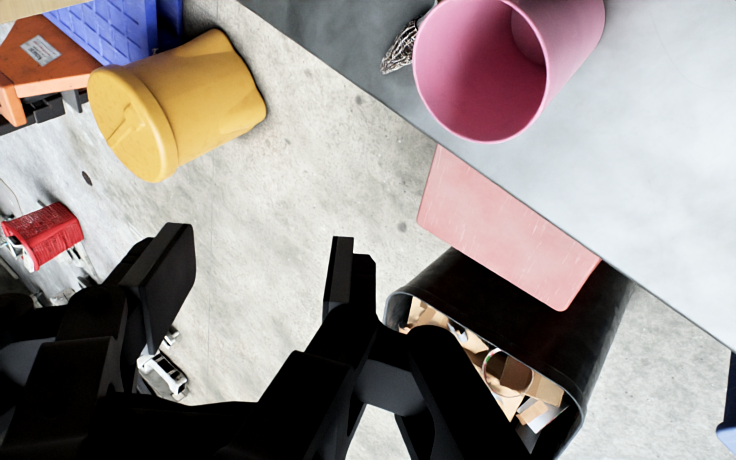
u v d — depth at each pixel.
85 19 1.871
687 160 0.309
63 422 0.084
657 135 0.313
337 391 0.095
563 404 0.937
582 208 0.368
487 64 0.315
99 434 0.090
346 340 0.115
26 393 0.089
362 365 0.113
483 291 0.949
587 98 0.327
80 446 0.078
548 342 0.874
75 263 4.119
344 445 0.113
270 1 0.454
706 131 0.295
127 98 1.430
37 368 0.094
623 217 0.352
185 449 0.088
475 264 1.002
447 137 0.410
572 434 0.848
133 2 1.630
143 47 1.717
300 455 0.082
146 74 1.477
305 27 0.444
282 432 0.089
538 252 0.770
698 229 0.325
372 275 0.148
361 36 0.412
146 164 1.570
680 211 0.327
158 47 1.734
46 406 0.087
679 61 0.286
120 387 0.110
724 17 0.264
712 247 0.326
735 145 0.290
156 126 1.438
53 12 1.996
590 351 0.878
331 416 0.095
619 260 0.371
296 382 0.096
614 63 0.307
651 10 0.282
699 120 0.295
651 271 0.360
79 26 1.925
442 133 0.411
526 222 0.756
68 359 0.096
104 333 0.111
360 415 0.125
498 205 0.772
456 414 0.099
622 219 0.353
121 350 0.124
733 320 0.341
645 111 0.310
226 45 1.640
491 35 0.317
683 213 0.326
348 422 0.120
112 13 1.738
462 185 0.795
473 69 0.307
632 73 0.304
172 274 0.147
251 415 0.088
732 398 0.766
